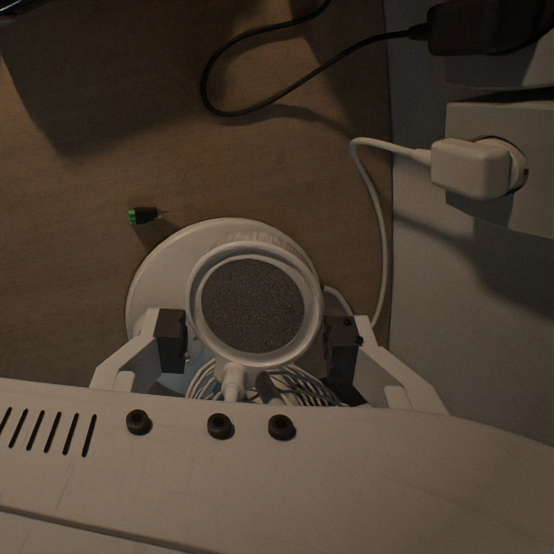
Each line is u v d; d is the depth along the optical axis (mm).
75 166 392
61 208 402
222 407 109
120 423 109
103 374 134
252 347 154
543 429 327
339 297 448
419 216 395
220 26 372
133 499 89
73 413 113
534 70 223
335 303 457
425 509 82
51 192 397
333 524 80
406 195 410
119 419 110
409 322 436
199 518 84
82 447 103
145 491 91
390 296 467
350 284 453
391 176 429
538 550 80
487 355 341
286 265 147
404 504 82
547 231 233
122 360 139
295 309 147
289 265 147
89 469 98
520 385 326
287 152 408
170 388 448
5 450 105
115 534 84
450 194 293
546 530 82
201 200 413
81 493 92
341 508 82
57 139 385
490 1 214
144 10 363
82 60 369
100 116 383
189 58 377
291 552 77
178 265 405
